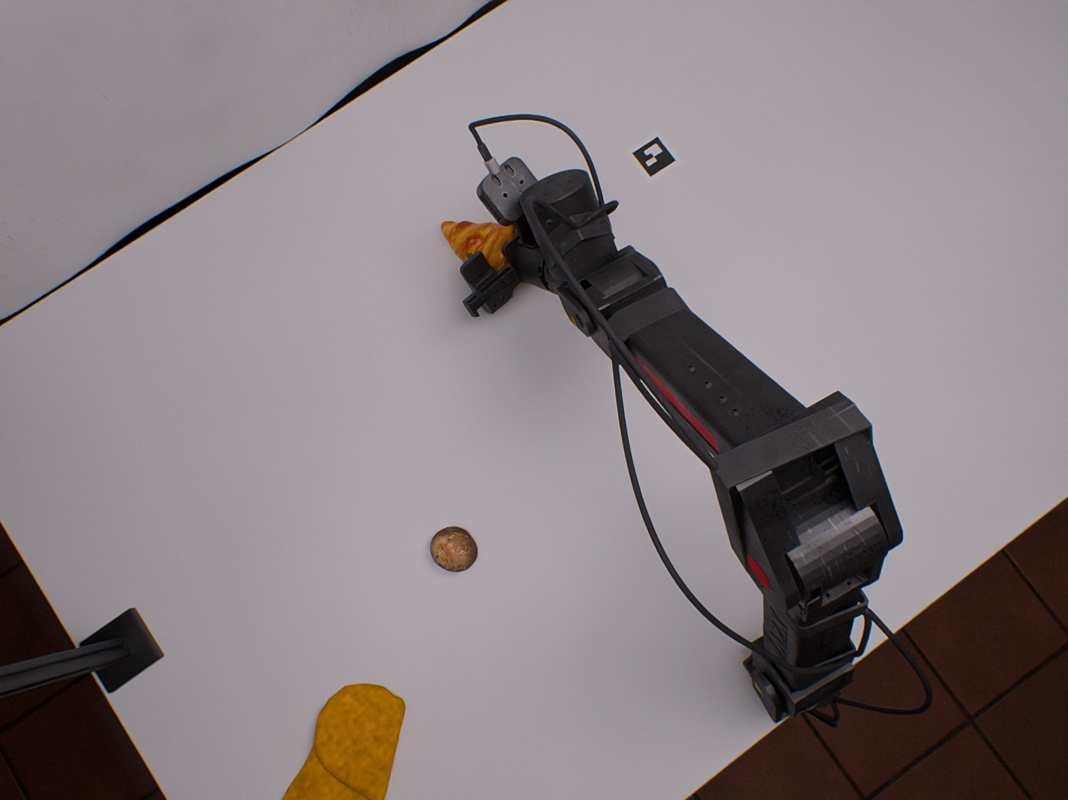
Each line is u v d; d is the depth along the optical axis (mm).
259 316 874
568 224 623
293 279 882
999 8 941
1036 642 1509
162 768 792
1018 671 1499
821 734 1479
